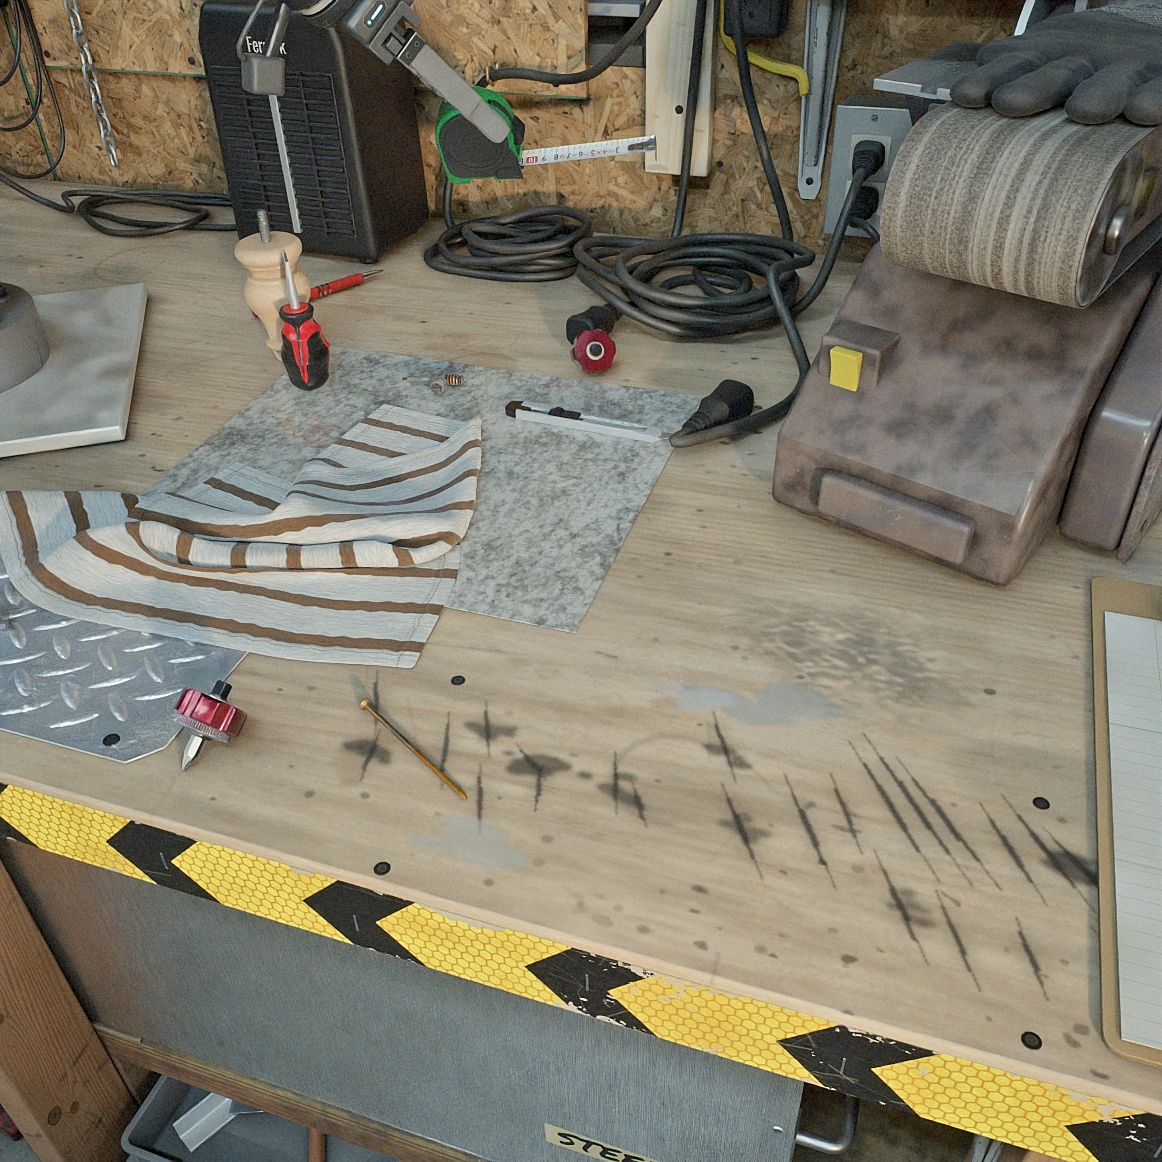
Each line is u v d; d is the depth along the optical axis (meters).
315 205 1.057
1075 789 0.531
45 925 0.966
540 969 0.496
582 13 1.008
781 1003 0.451
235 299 1.030
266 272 0.863
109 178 1.304
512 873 0.502
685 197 1.058
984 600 0.647
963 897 0.485
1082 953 0.461
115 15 1.164
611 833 0.519
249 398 0.873
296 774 0.554
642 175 1.090
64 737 0.577
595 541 0.704
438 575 0.678
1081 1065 0.423
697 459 0.781
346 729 0.578
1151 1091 0.414
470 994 0.787
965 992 0.449
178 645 0.634
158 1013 0.998
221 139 1.055
